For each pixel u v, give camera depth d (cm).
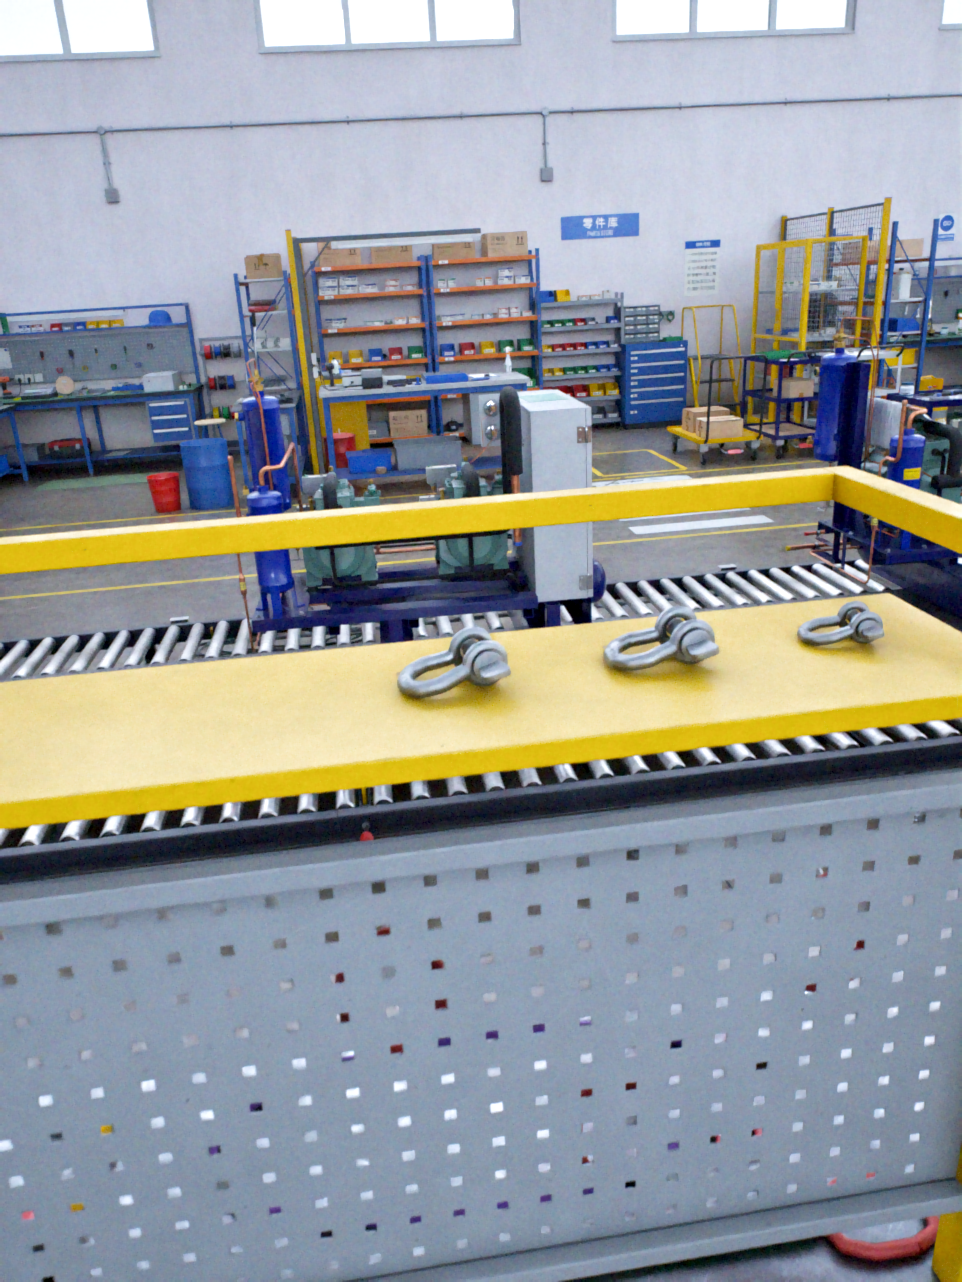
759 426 832.7
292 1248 78.3
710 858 69.8
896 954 75.6
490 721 66.4
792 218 1030.7
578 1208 81.1
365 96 957.5
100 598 566.3
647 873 69.5
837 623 77.7
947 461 367.1
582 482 320.3
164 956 66.5
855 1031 78.1
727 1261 94.0
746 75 997.7
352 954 68.5
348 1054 122.4
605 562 576.3
